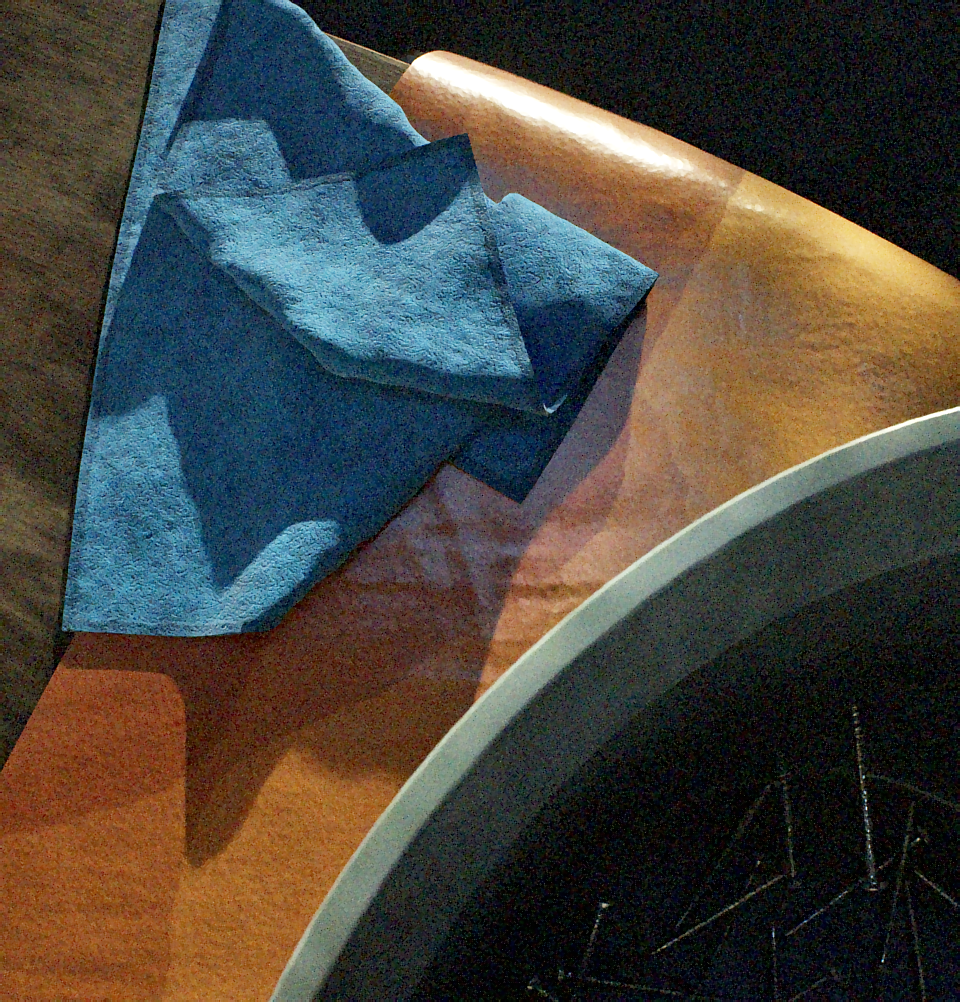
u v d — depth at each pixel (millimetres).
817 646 237
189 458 414
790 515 166
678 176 450
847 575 194
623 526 410
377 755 388
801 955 362
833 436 420
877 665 272
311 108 453
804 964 361
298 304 416
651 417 422
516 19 1571
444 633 399
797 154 1509
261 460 413
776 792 377
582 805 237
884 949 355
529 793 178
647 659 176
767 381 426
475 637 399
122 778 385
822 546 180
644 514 411
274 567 394
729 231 442
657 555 163
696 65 1550
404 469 405
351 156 446
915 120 1531
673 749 272
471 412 413
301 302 417
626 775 255
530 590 404
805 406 423
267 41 463
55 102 464
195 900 373
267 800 383
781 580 183
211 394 422
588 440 419
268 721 391
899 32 1578
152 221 443
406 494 406
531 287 418
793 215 452
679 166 453
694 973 360
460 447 412
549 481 415
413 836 152
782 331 431
